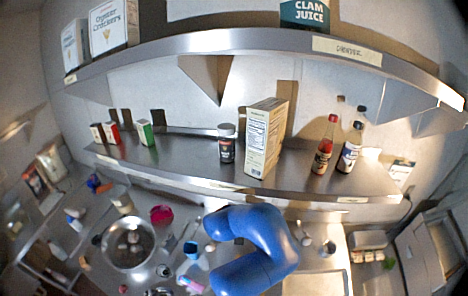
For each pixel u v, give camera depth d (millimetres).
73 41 340
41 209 670
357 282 451
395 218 603
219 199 833
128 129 771
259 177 435
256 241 243
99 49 349
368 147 487
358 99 422
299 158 518
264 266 212
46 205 721
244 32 194
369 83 380
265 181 433
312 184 407
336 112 473
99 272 467
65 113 946
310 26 207
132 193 977
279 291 463
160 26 470
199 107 609
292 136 568
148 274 526
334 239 630
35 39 547
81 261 460
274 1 350
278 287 480
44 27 533
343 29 328
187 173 473
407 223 572
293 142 570
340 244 596
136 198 940
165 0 410
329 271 481
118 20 307
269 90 508
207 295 469
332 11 309
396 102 304
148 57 248
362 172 422
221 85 543
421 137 329
